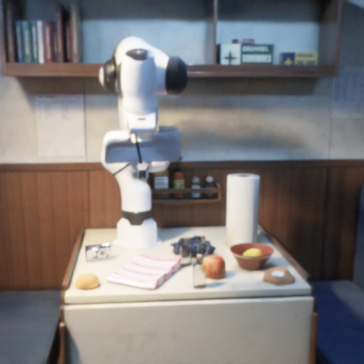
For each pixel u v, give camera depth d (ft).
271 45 6.479
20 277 7.335
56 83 6.793
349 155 7.394
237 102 7.074
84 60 6.762
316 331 5.144
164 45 6.816
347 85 7.157
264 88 7.066
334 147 7.347
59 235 7.253
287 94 7.115
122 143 4.320
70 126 6.925
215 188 7.032
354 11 6.951
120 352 5.071
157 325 5.044
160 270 5.556
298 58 6.584
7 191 7.047
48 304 6.872
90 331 4.992
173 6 6.718
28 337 5.962
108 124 6.975
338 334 6.046
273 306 5.117
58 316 6.537
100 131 6.986
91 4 6.618
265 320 5.143
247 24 6.856
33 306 6.812
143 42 5.047
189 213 7.361
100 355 5.058
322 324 6.295
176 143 4.374
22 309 6.716
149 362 5.125
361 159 7.415
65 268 7.369
